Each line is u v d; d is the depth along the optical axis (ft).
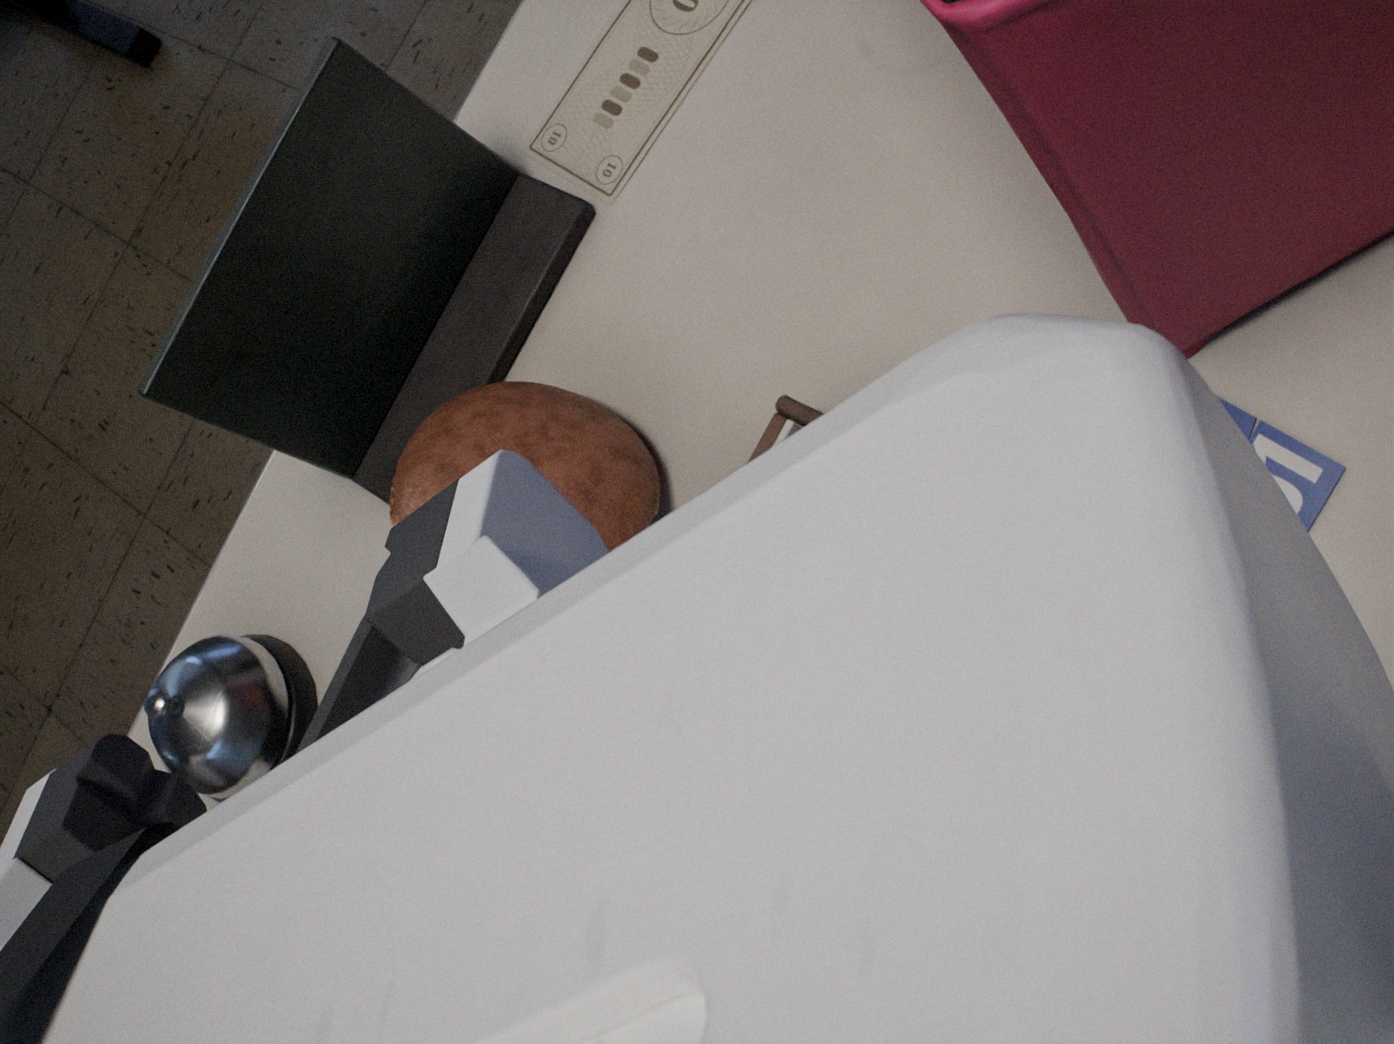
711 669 0.282
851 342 2.284
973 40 1.302
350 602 2.576
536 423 2.258
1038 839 0.203
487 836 0.293
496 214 2.577
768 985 0.219
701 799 0.259
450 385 2.536
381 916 0.298
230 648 2.512
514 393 2.318
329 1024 0.284
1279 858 0.189
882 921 0.212
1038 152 1.507
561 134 2.606
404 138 2.348
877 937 0.210
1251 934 0.179
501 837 0.290
